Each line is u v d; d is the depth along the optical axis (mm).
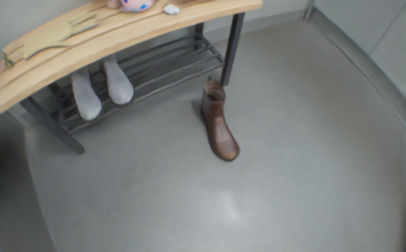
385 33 847
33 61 457
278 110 957
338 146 886
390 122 980
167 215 725
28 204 588
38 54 470
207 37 1080
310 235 702
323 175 818
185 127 891
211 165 821
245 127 906
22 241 441
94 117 692
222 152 802
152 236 686
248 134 891
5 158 571
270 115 941
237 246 684
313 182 803
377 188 791
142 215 718
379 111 1010
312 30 1303
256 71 1062
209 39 1101
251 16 1108
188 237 693
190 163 821
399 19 705
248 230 712
